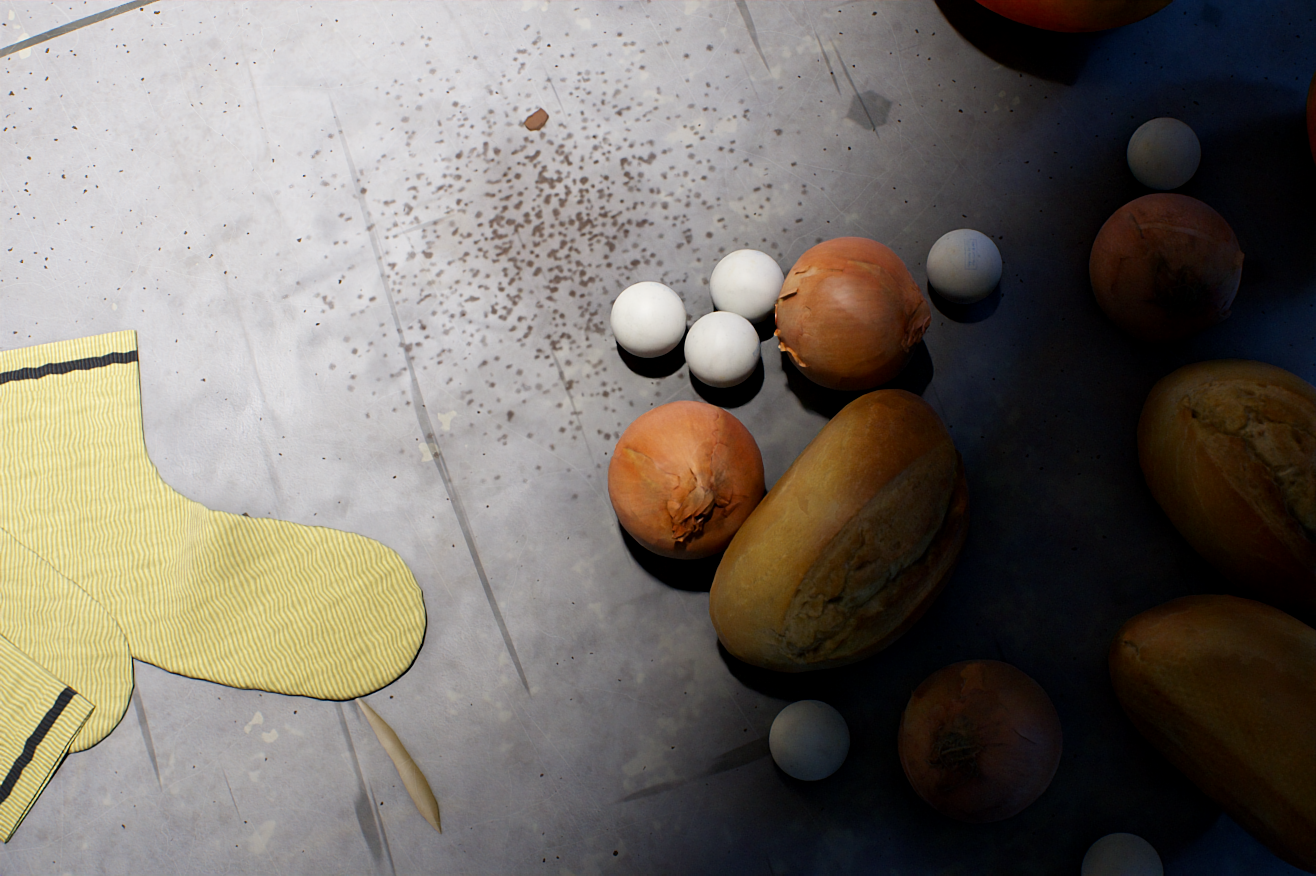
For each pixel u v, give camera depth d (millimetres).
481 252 798
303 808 729
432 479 768
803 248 797
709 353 745
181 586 746
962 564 756
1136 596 751
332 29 830
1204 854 720
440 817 728
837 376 731
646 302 749
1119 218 740
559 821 727
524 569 757
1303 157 808
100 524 760
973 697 675
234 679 741
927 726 680
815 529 671
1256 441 694
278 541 754
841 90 819
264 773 733
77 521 761
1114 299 741
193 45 829
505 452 771
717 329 746
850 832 725
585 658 746
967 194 804
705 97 818
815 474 684
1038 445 770
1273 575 696
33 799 728
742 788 730
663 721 738
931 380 779
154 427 776
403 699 742
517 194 804
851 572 672
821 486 679
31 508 762
